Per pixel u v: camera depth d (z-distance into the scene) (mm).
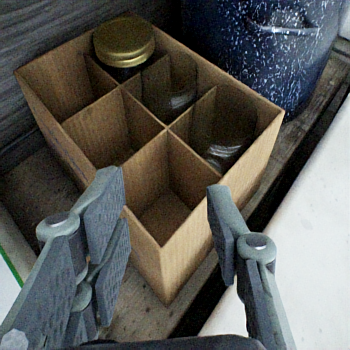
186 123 328
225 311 237
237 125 349
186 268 276
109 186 118
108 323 109
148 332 281
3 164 419
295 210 293
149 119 322
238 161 248
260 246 93
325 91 505
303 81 392
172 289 271
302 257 263
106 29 379
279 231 279
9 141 410
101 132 354
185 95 404
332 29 349
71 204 366
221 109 358
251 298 79
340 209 294
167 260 217
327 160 332
